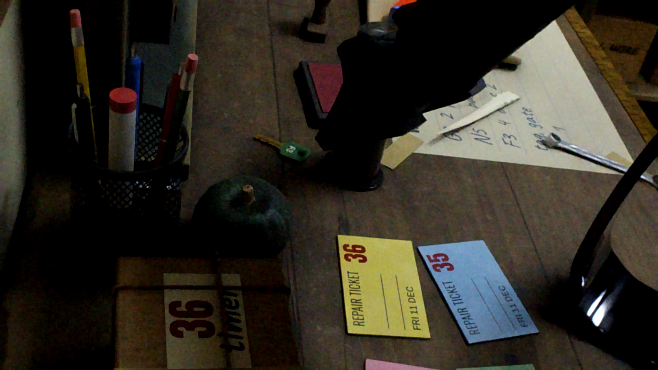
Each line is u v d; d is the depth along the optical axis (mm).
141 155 620
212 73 817
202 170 701
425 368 574
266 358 459
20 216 650
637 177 564
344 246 656
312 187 708
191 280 493
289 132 763
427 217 704
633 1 2557
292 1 962
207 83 802
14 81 583
